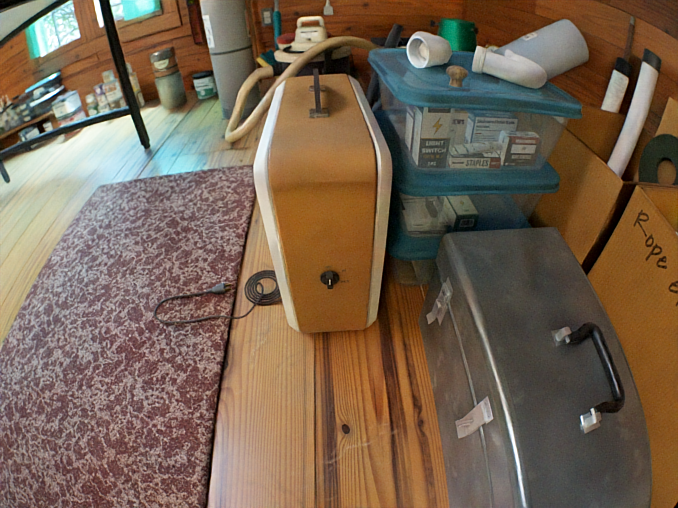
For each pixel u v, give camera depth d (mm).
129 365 577
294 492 404
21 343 607
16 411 464
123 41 1684
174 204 981
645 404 248
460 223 570
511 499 202
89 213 1009
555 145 519
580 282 357
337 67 1161
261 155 380
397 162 714
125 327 647
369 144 360
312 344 603
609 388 240
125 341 620
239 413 509
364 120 413
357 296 509
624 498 128
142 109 1879
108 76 1676
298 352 592
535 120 574
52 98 1896
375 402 506
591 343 289
